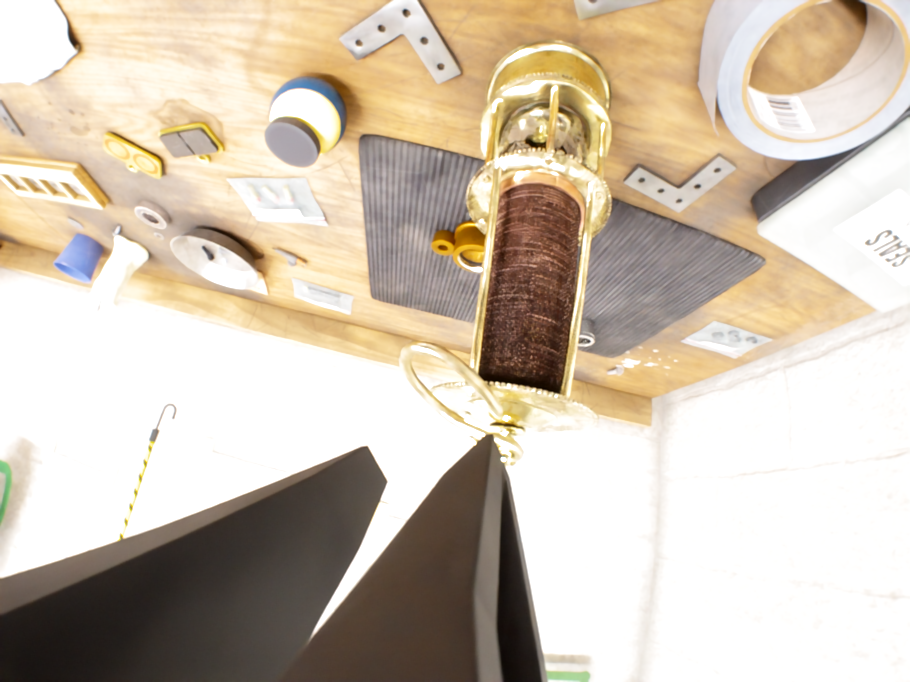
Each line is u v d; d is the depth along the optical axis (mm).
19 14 181
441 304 536
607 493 670
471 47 209
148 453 540
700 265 340
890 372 317
